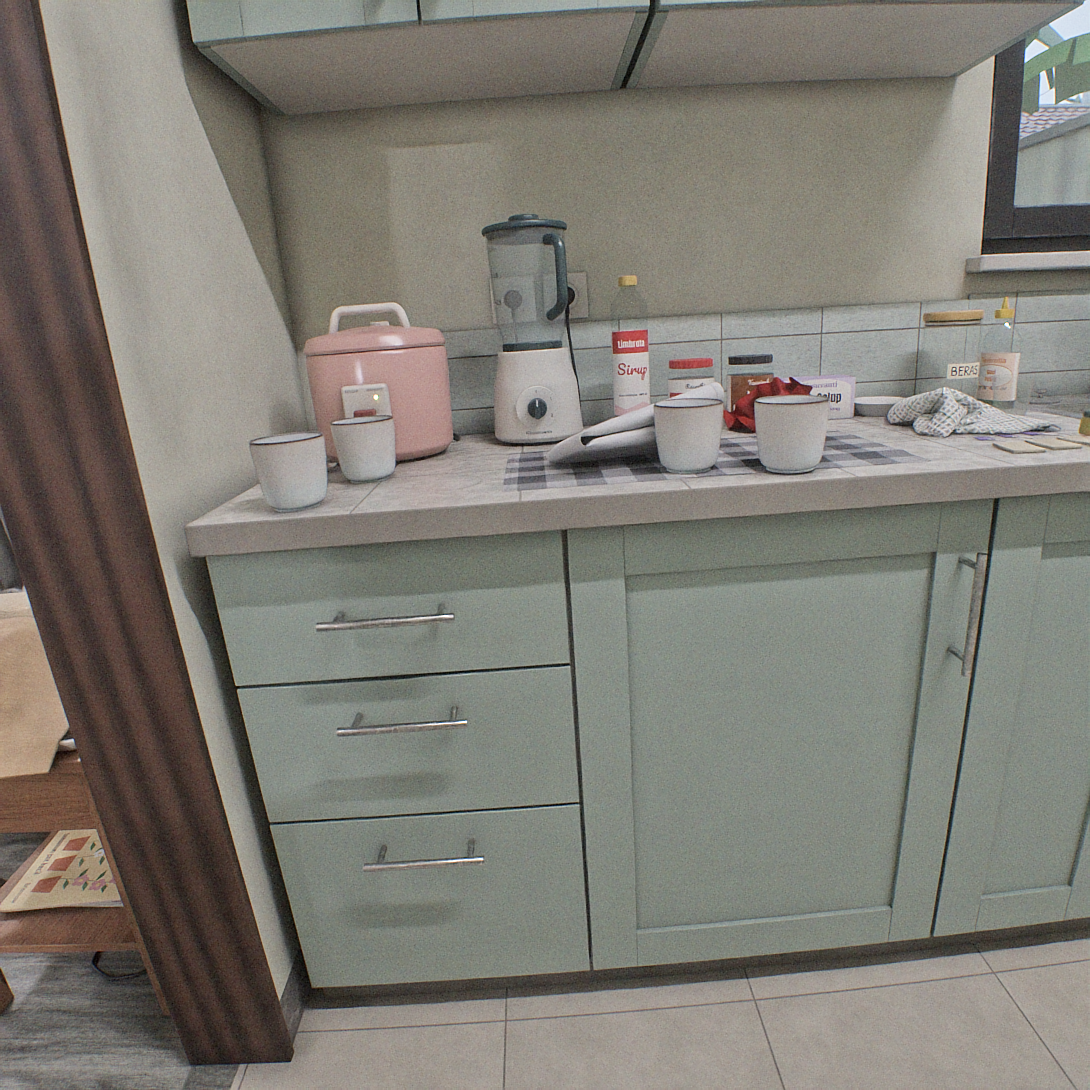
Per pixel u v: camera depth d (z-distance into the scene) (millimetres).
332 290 1274
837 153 1225
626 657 885
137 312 770
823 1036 985
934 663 901
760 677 908
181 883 893
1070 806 990
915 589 877
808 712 926
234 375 1022
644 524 832
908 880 1011
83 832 1279
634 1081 945
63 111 650
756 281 1290
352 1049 1017
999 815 990
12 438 713
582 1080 952
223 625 857
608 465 948
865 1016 1008
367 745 914
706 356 1322
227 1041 984
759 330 1309
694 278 1285
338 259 1258
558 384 1139
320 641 867
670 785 955
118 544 752
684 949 1038
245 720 898
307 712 897
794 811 975
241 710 965
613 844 973
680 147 1217
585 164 1222
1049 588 882
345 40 904
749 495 794
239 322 1051
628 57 1040
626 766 934
